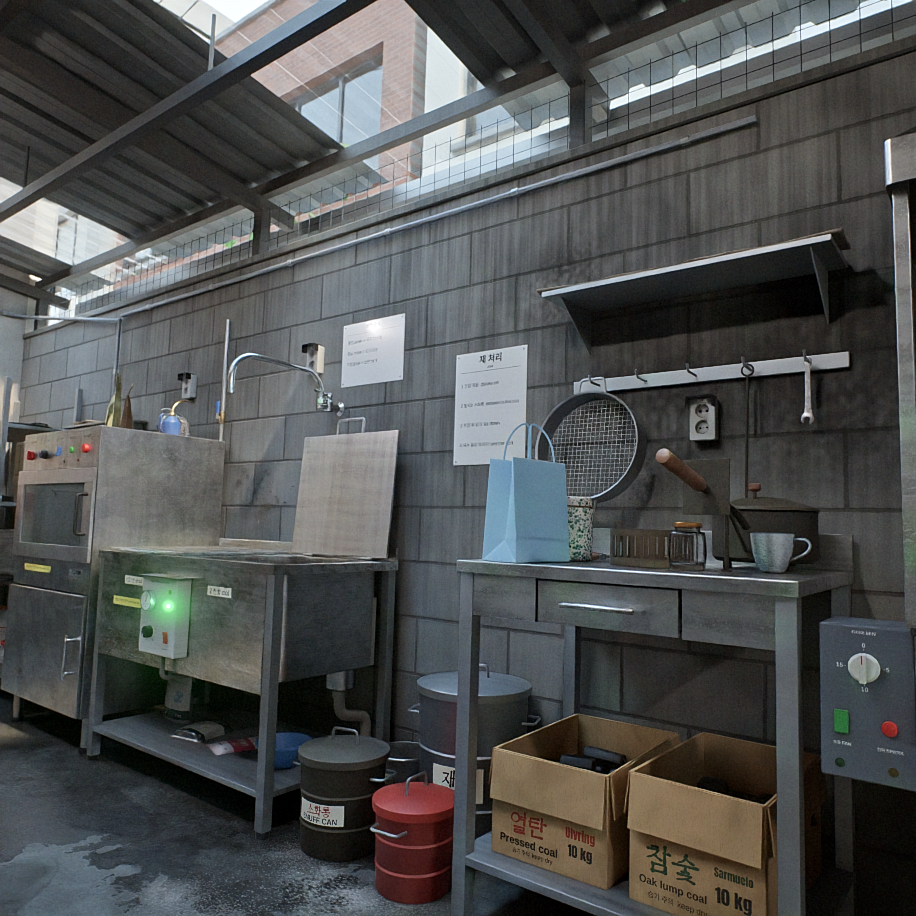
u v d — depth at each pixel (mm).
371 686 2696
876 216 1801
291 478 3092
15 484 4850
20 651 3116
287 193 3589
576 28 2385
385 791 1878
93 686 2759
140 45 2707
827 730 1243
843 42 2188
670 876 1453
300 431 3085
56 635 2924
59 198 3925
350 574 2441
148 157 3404
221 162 3420
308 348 3047
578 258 2321
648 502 2099
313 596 2308
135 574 2641
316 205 3689
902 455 1205
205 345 3594
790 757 1275
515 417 2408
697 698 1960
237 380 3400
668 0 2238
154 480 3059
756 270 1865
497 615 1687
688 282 1969
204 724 2668
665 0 2239
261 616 2175
